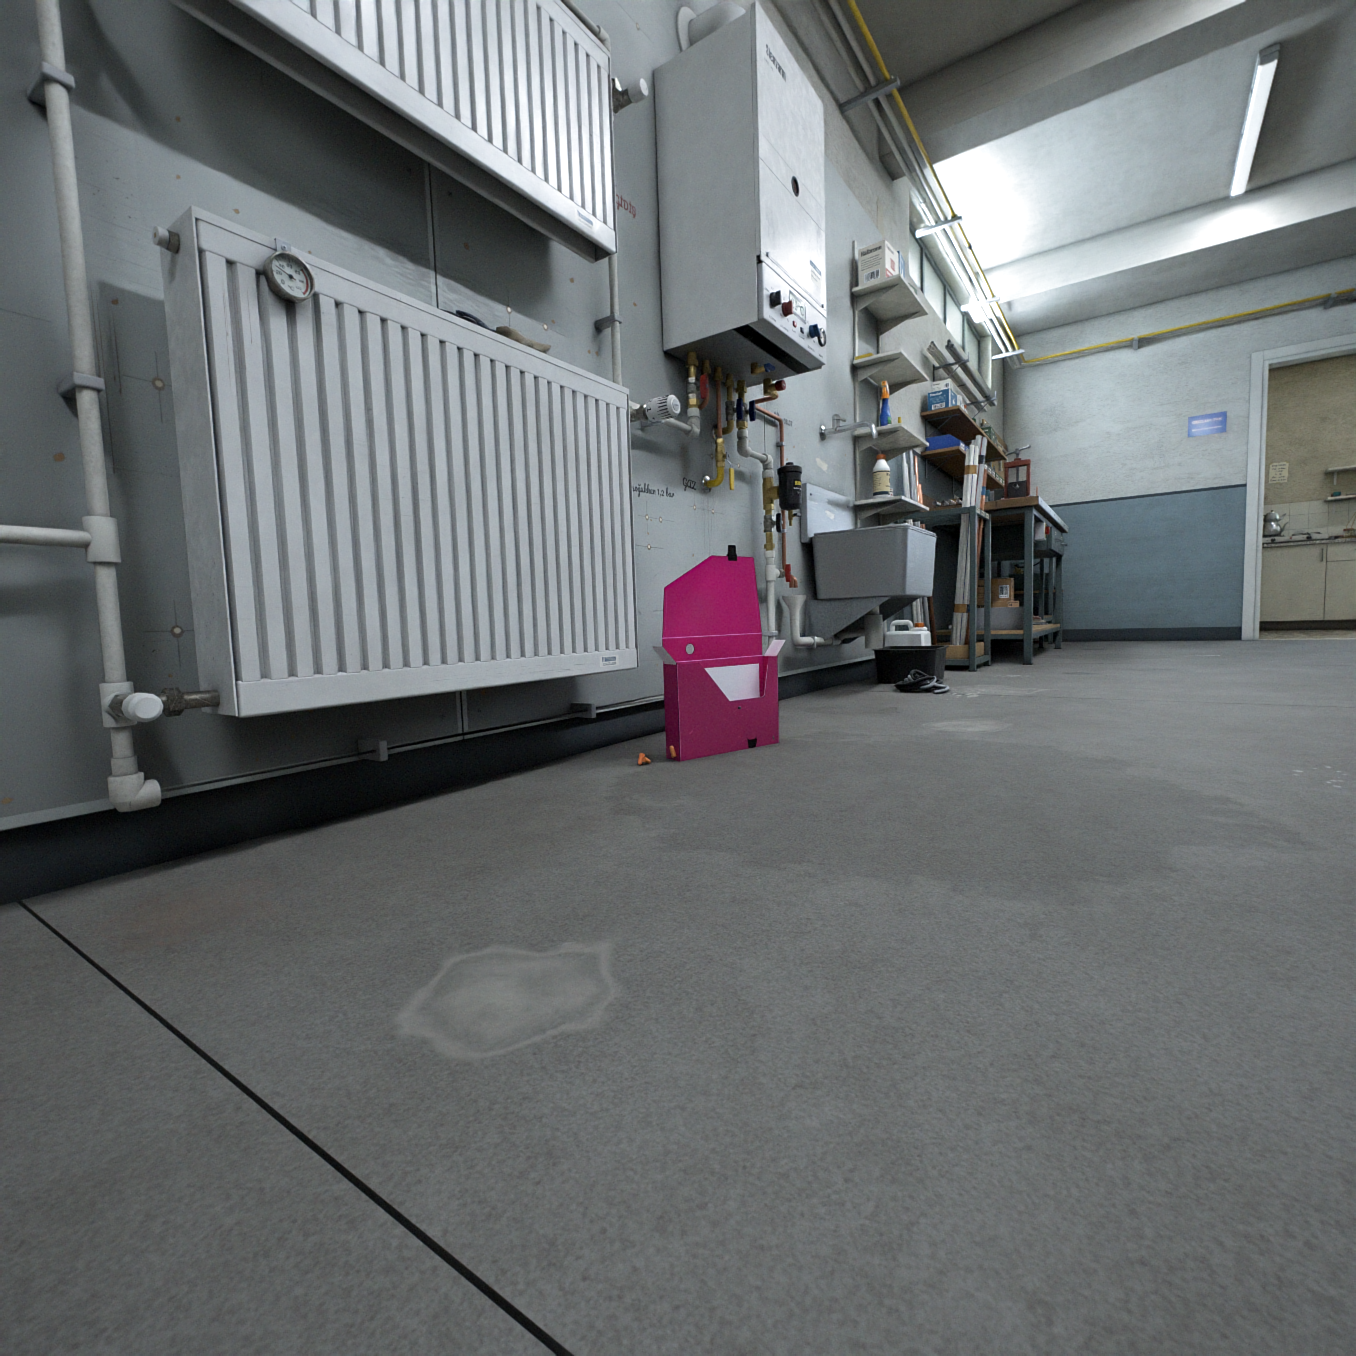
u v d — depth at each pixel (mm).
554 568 1254
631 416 1501
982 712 1985
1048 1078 430
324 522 900
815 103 1826
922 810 1022
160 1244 333
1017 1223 329
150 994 567
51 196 781
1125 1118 395
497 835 968
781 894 730
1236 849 818
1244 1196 340
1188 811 974
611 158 1395
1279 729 1572
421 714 1196
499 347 1138
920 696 2412
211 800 943
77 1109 431
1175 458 5421
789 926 654
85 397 765
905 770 1285
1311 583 6588
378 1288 307
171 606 885
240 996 560
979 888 728
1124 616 5707
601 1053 470
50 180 780
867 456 3092
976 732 1662
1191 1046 457
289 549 864
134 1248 332
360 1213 347
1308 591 6606
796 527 2474
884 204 3278
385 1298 303
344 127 1063
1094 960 572
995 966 568
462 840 951
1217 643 4976
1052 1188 349
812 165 1817
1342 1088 413
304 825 1049
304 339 875
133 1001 557
